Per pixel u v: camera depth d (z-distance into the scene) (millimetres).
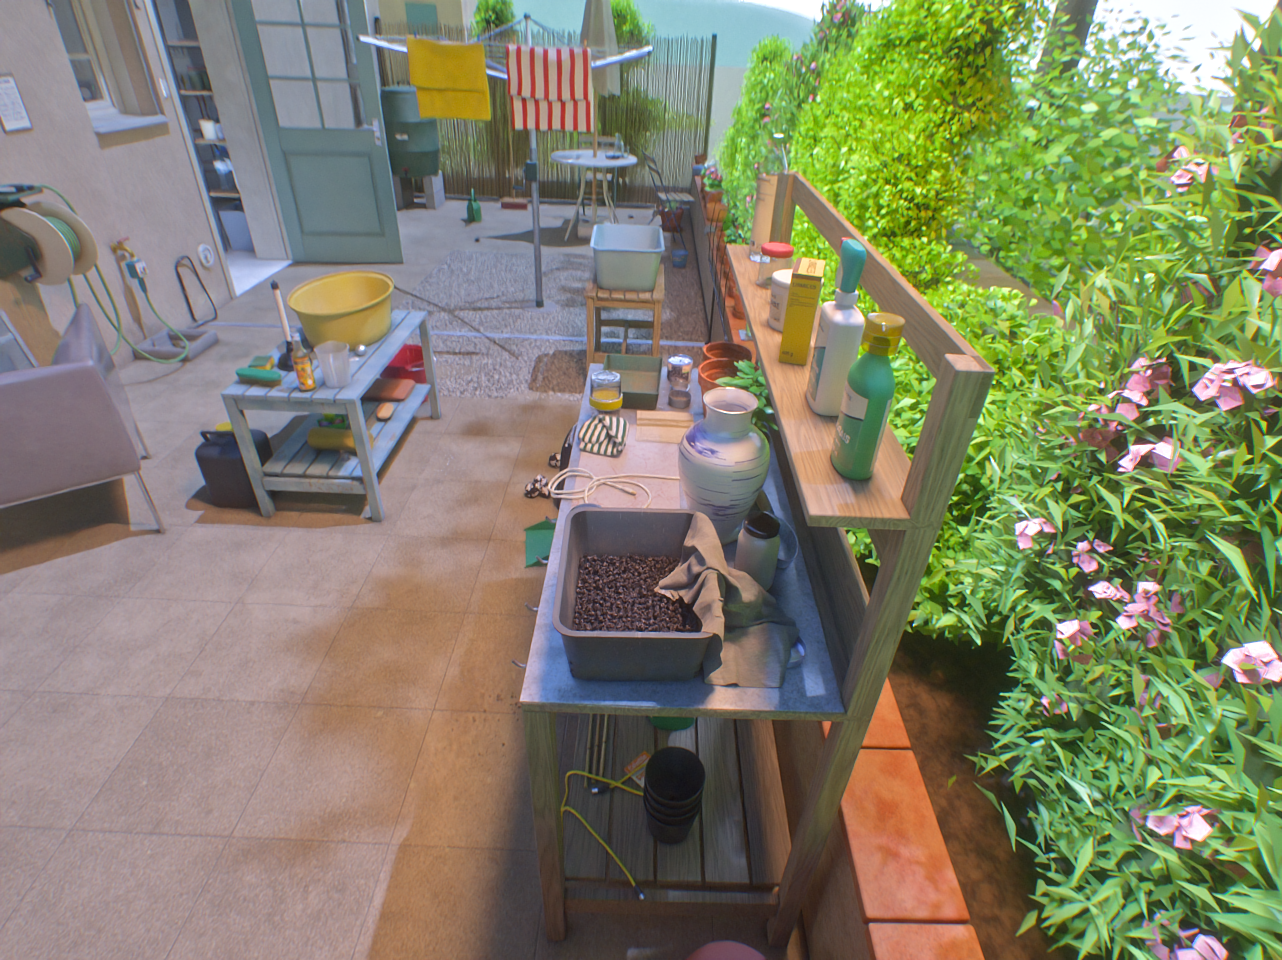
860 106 3311
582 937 1497
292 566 2460
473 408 3533
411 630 2234
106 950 1421
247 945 1447
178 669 2049
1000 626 1996
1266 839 848
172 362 3678
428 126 6793
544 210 7398
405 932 1486
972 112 2643
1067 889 1327
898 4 2850
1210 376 1076
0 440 2115
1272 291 931
